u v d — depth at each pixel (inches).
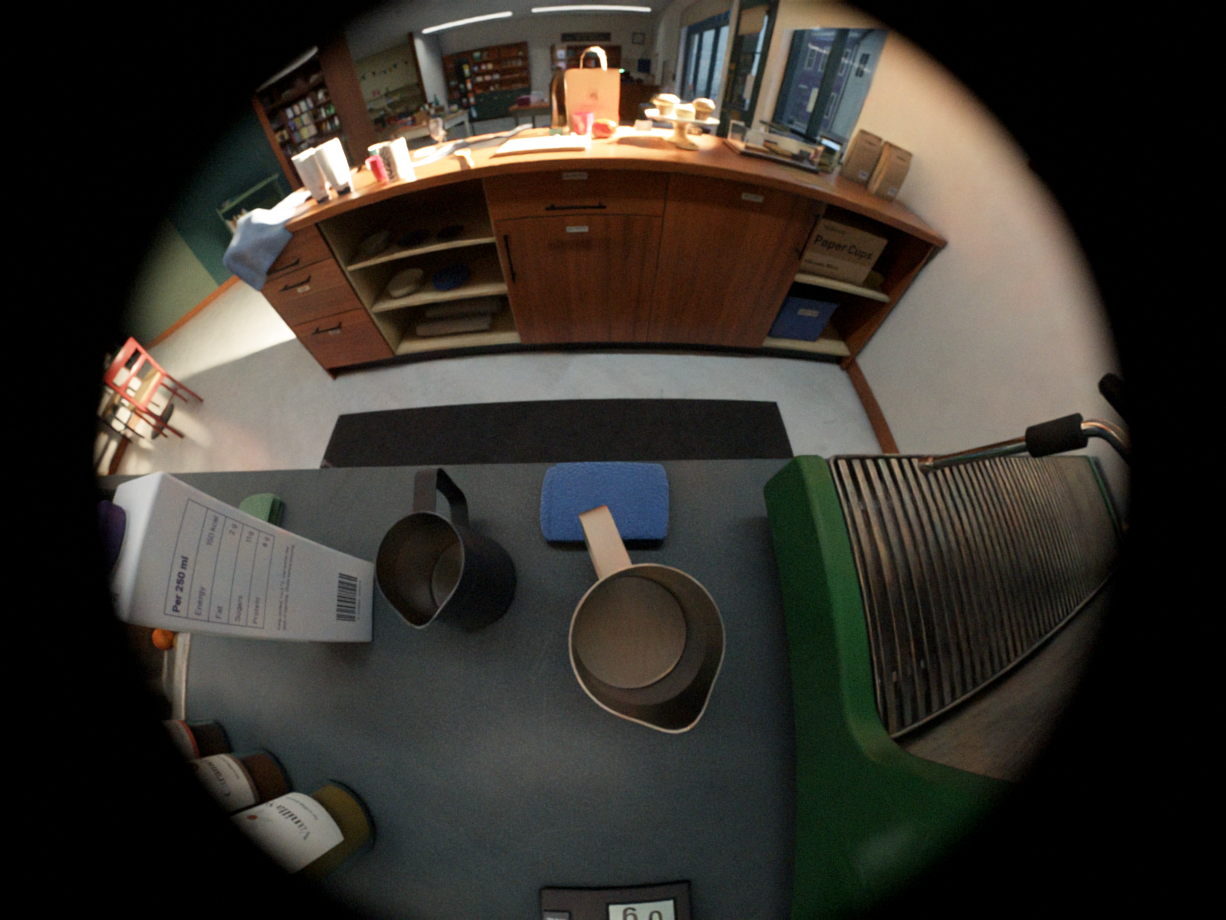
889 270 44.44
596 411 55.68
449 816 6.27
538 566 10.15
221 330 74.39
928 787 2.49
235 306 81.69
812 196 30.91
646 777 7.29
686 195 33.93
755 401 58.20
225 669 6.99
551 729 7.92
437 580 9.65
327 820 4.32
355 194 28.10
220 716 6.00
